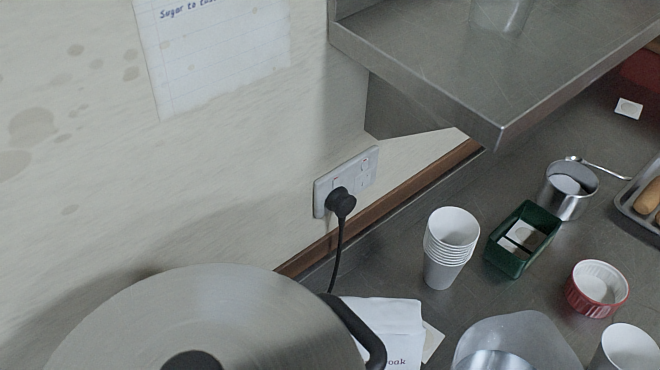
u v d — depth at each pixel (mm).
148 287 427
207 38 463
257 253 723
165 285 428
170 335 388
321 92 614
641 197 1022
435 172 949
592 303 850
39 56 378
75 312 553
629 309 891
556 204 991
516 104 458
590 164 1105
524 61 502
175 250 603
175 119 493
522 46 519
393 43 518
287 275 800
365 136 735
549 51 514
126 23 407
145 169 504
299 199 715
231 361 375
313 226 784
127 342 387
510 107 455
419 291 906
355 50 537
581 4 577
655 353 746
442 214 854
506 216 1022
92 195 480
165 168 520
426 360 819
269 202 672
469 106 455
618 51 525
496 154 1084
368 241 907
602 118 1227
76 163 449
